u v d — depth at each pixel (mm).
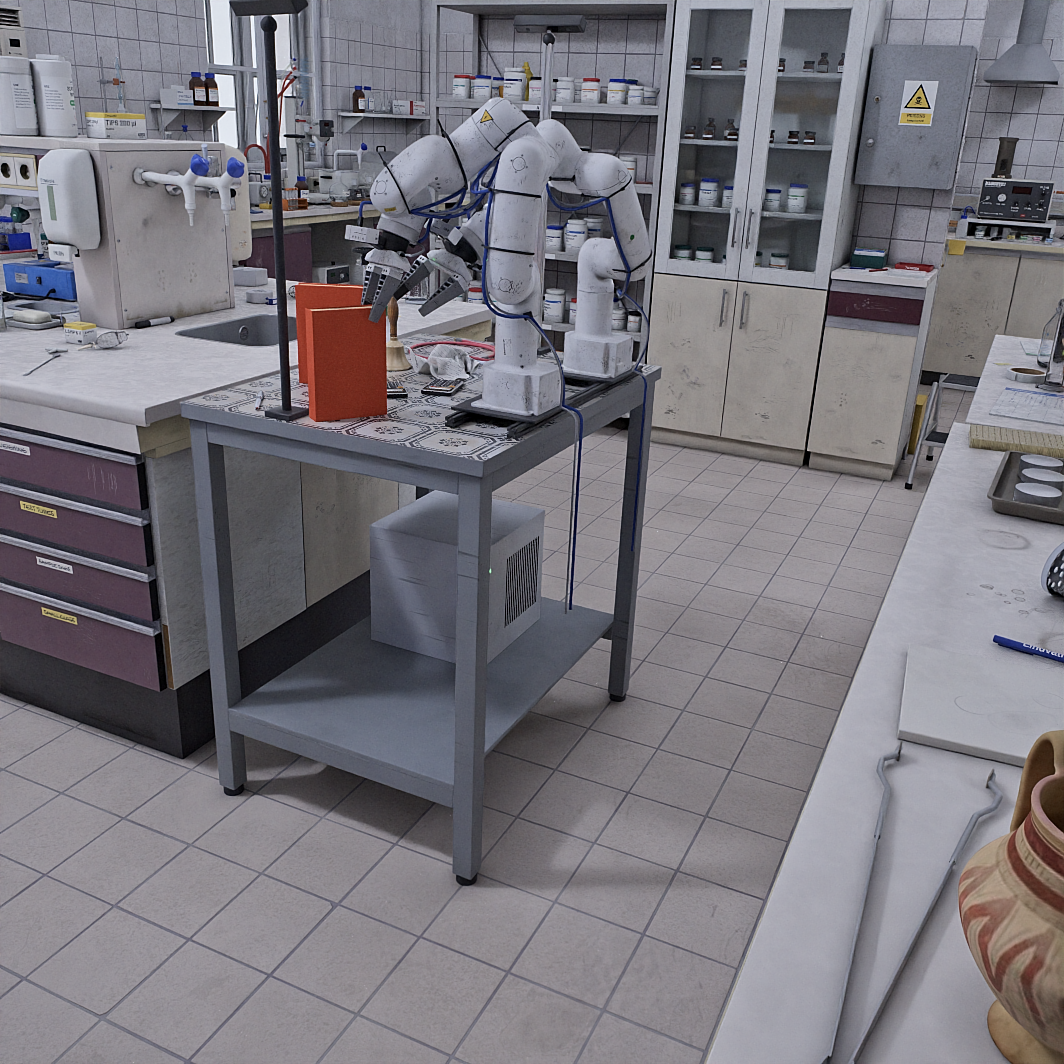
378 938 1963
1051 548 1510
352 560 2865
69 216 2506
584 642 2612
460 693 1949
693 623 3266
